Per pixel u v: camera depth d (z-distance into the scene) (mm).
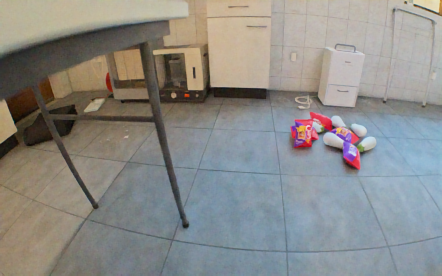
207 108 1700
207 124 1464
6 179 940
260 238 703
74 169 697
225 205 848
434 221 611
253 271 594
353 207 775
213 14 1473
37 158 1146
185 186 952
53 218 748
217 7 1441
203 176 1008
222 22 1497
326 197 843
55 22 120
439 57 1470
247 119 1509
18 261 526
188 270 604
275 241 686
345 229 690
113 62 1693
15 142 1285
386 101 1787
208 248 677
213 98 1886
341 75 1526
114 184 961
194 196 897
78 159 1141
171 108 1736
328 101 1661
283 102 1764
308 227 723
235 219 784
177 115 1609
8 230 638
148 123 1514
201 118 1548
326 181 928
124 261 619
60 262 574
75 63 188
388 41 1565
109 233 716
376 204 767
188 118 1556
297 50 1802
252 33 1507
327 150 1142
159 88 1814
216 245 687
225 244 689
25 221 705
